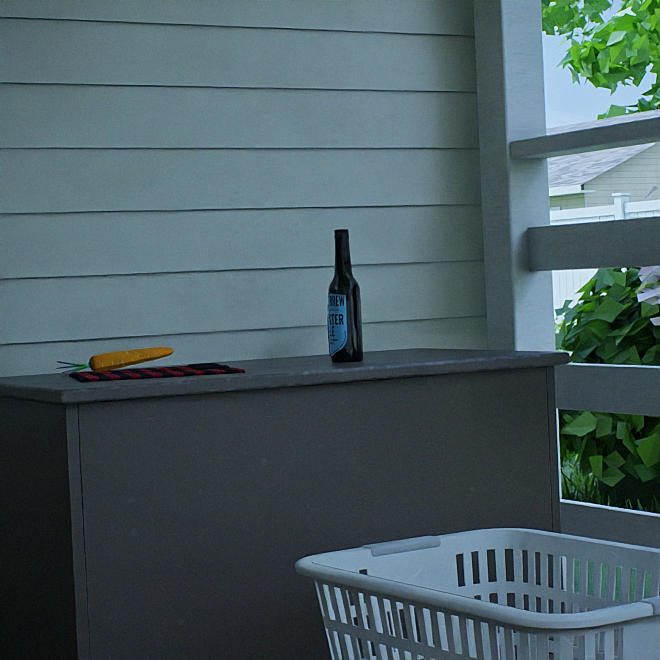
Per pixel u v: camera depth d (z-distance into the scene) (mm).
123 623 2455
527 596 2814
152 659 2478
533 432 2819
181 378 2530
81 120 2967
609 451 4576
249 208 3135
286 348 3173
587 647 1877
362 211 3256
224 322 3105
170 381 2466
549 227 3203
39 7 2926
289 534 2590
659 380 2944
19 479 2613
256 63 3138
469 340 3378
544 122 3288
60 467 2441
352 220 3244
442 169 3345
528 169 3270
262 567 2567
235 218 3120
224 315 3106
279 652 2582
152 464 2476
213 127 3094
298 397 2597
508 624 1924
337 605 2240
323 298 3211
